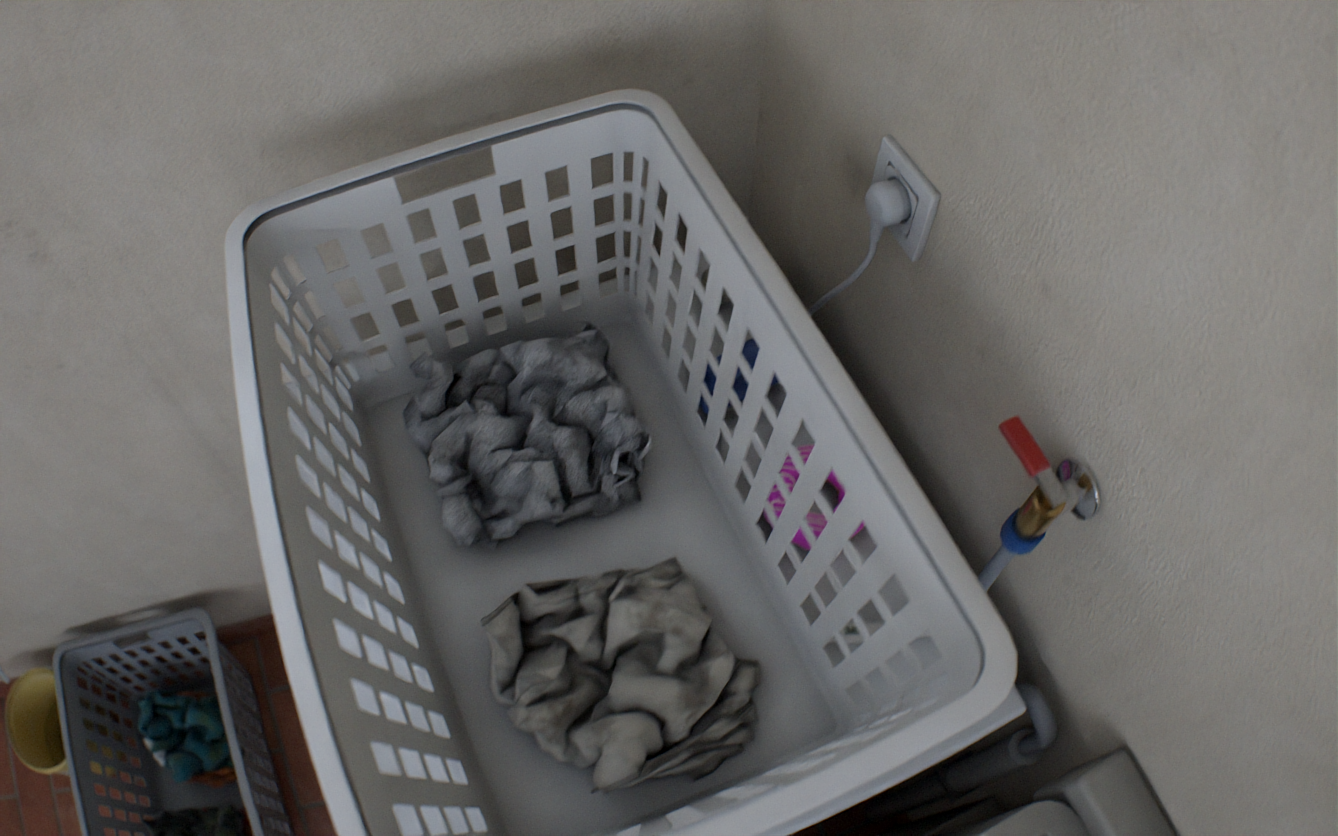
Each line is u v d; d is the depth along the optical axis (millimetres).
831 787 401
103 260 719
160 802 1168
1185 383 484
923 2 626
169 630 1196
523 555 740
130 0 553
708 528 768
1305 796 412
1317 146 343
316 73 705
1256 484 439
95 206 671
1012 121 577
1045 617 713
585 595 655
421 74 761
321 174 790
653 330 858
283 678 1388
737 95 961
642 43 850
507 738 633
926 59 650
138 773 1157
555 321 875
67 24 531
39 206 632
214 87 659
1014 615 767
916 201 716
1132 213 491
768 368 636
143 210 707
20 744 1021
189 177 711
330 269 886
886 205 722
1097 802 585
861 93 763
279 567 456
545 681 615
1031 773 804
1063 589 675
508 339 861
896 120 722
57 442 851
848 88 782
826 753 512
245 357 549
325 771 382
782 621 715
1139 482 550
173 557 1140
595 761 581
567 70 836
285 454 541
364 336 988
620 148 767
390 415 821
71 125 598
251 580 1287
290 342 657
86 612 1142
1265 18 347
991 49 571
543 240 799
